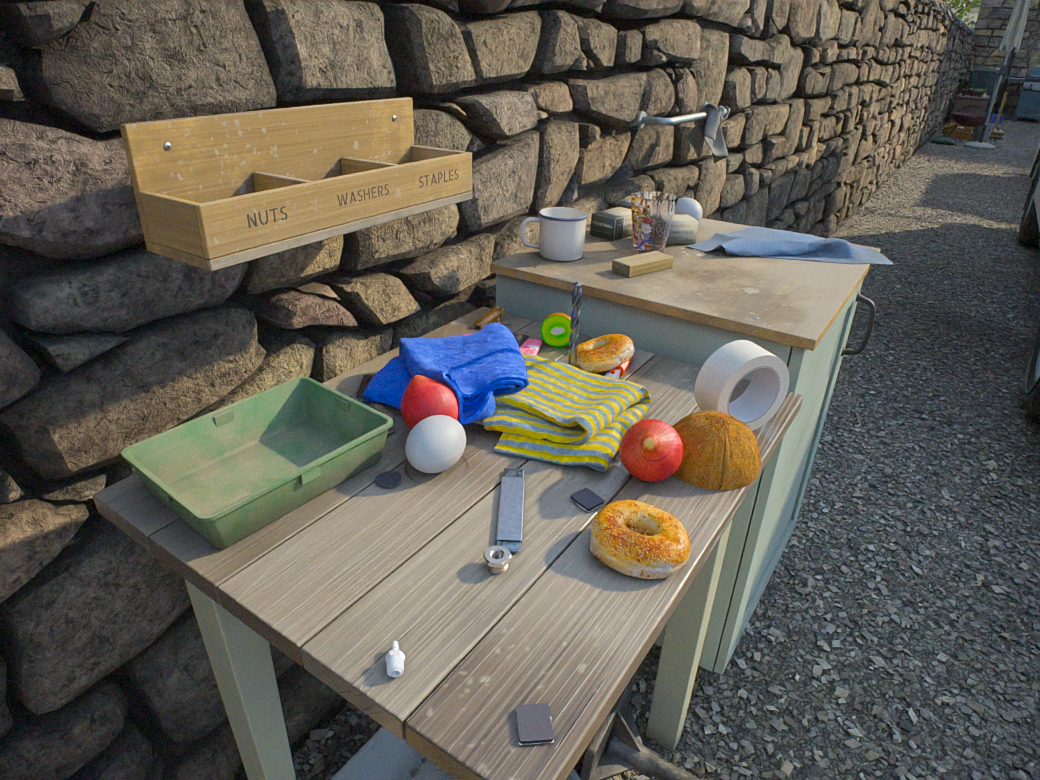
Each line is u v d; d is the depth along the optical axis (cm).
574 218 119.7
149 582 90.0
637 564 61.7
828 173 403.6
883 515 192.0
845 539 183.0
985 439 229.7
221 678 86.1
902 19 510.7
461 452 76.2
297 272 97.7
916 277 394.4
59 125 71.6
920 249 450.2
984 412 248.2
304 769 121.6
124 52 68.9
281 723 92.7
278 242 70.4
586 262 123.8
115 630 87.8
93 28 66.4
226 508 61.7
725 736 129.6
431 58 105.2
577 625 57.3
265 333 103.5
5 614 79.1
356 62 96.1
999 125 1289.6
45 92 66.7
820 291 112.5
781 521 146.7
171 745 108.9
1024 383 252.2
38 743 83.6
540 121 146.2
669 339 109.4
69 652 83.2
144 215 68.4
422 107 117.5
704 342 106.0
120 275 76.1
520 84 135.9
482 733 48.1
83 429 77.0
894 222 518.1
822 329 97.4
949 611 159.4
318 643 55.0
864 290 369.8
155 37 70.9
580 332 119.1
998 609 160.3
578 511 71.2
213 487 73.3
